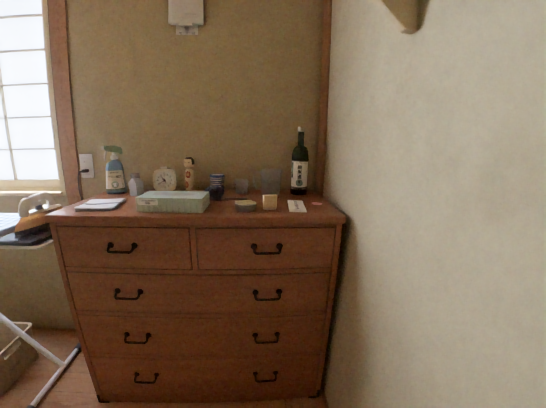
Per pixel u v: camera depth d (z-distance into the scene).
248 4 1.034
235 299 0.874
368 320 0.689
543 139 0.249
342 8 0.862
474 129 0.347
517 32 0.268
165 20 1.019
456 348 0.368
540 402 0.236
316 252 0.857
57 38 0.979
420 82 0.468
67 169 1.124
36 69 1.042
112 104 1.084
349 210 0.857
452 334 0.380
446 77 0.397
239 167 1.212
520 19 0.262
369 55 0.678
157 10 1.005
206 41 1.059
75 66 1.025
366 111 0.716
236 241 0.821
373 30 0.645
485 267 0.327
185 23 1.005
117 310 0.847
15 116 1.082
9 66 1.024
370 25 0.660
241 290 0.867
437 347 0.412
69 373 1.067
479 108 0.335
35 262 1.230
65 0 0.947
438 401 0.394
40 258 1.227
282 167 1.230
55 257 1.234
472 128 0.350
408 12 0.450
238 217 0.793
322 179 1.160
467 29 0.344
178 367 0.932
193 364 0.934
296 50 1.103
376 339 0.636
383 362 0.591
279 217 0.804
